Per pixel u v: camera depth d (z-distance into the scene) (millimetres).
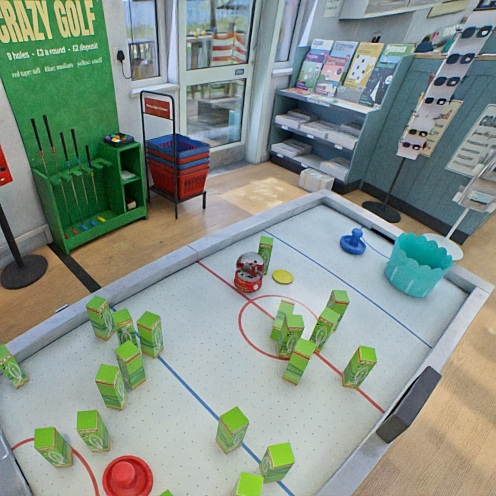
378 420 665
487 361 1682
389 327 816
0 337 1824
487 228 2598
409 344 784
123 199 2224
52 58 1484
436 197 2367
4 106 1505
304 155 3015
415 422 1474
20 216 2047
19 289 2060
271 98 2628
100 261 2185
